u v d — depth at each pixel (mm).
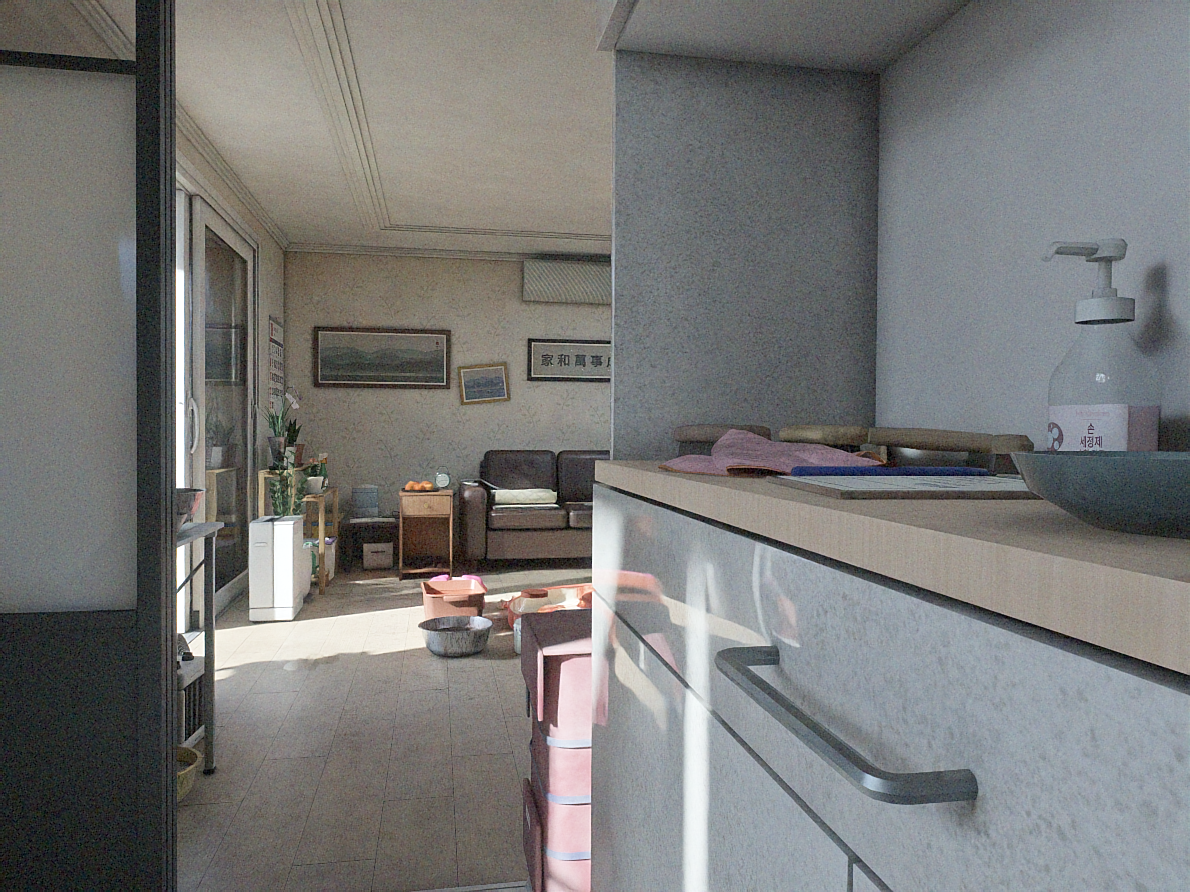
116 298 1585
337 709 2965
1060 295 696
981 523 315
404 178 4575
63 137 1564
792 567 415
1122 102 633
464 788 2322
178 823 2106
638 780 726
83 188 1571
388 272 6360
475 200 5007
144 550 1590
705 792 546
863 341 982
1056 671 238
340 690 3179
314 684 3251
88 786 1586
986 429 789
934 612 297
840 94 971
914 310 908
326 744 2637
